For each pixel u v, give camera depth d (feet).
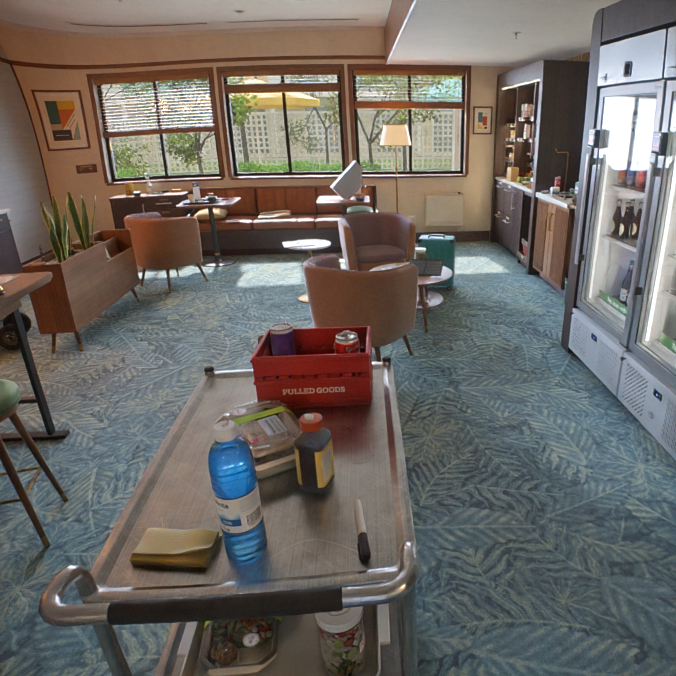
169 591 2.461
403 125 21.226
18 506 7.373
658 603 5.964
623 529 7.107
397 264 14.974
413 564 2.319
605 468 8.369
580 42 15.164
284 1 15.948
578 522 7.235
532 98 20.602
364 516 3.006
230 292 17.128
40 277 8.145
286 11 17.467
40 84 19.967
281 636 3.508
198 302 16.167
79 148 21.006
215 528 2.914
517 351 12.670
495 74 22.217
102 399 10.432
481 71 22.100
